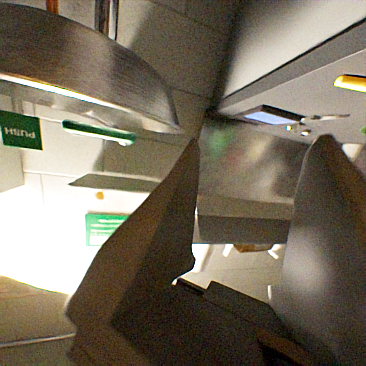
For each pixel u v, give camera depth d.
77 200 0.514
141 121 0.359
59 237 0.556
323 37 0.157
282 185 0.676
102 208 0.546
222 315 0.056
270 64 0.230
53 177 0.468
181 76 0.433
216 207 0.662
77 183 0.379
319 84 0.174
